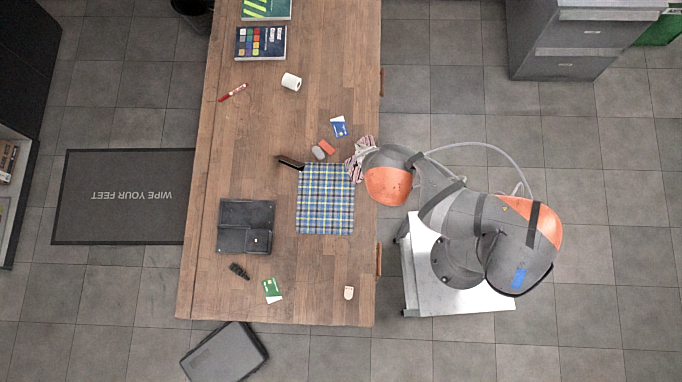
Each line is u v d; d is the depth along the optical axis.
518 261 1.025
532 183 2.667
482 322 2.480
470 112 2.799
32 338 2.563
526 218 1.050
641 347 2.412
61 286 2.631
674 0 2.414
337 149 1.798
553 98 2.799
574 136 2.730
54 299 2.614
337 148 1.799
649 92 2.782
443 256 1.733
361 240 1.701
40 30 2.844
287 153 1.803
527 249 1.023
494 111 2.794
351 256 1.687
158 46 3.017
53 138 2.877
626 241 2.558
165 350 2.514
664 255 2.529
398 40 2.950
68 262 2.666
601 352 2.415
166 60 2.987
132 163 2.804
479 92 2.831
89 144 2.855
